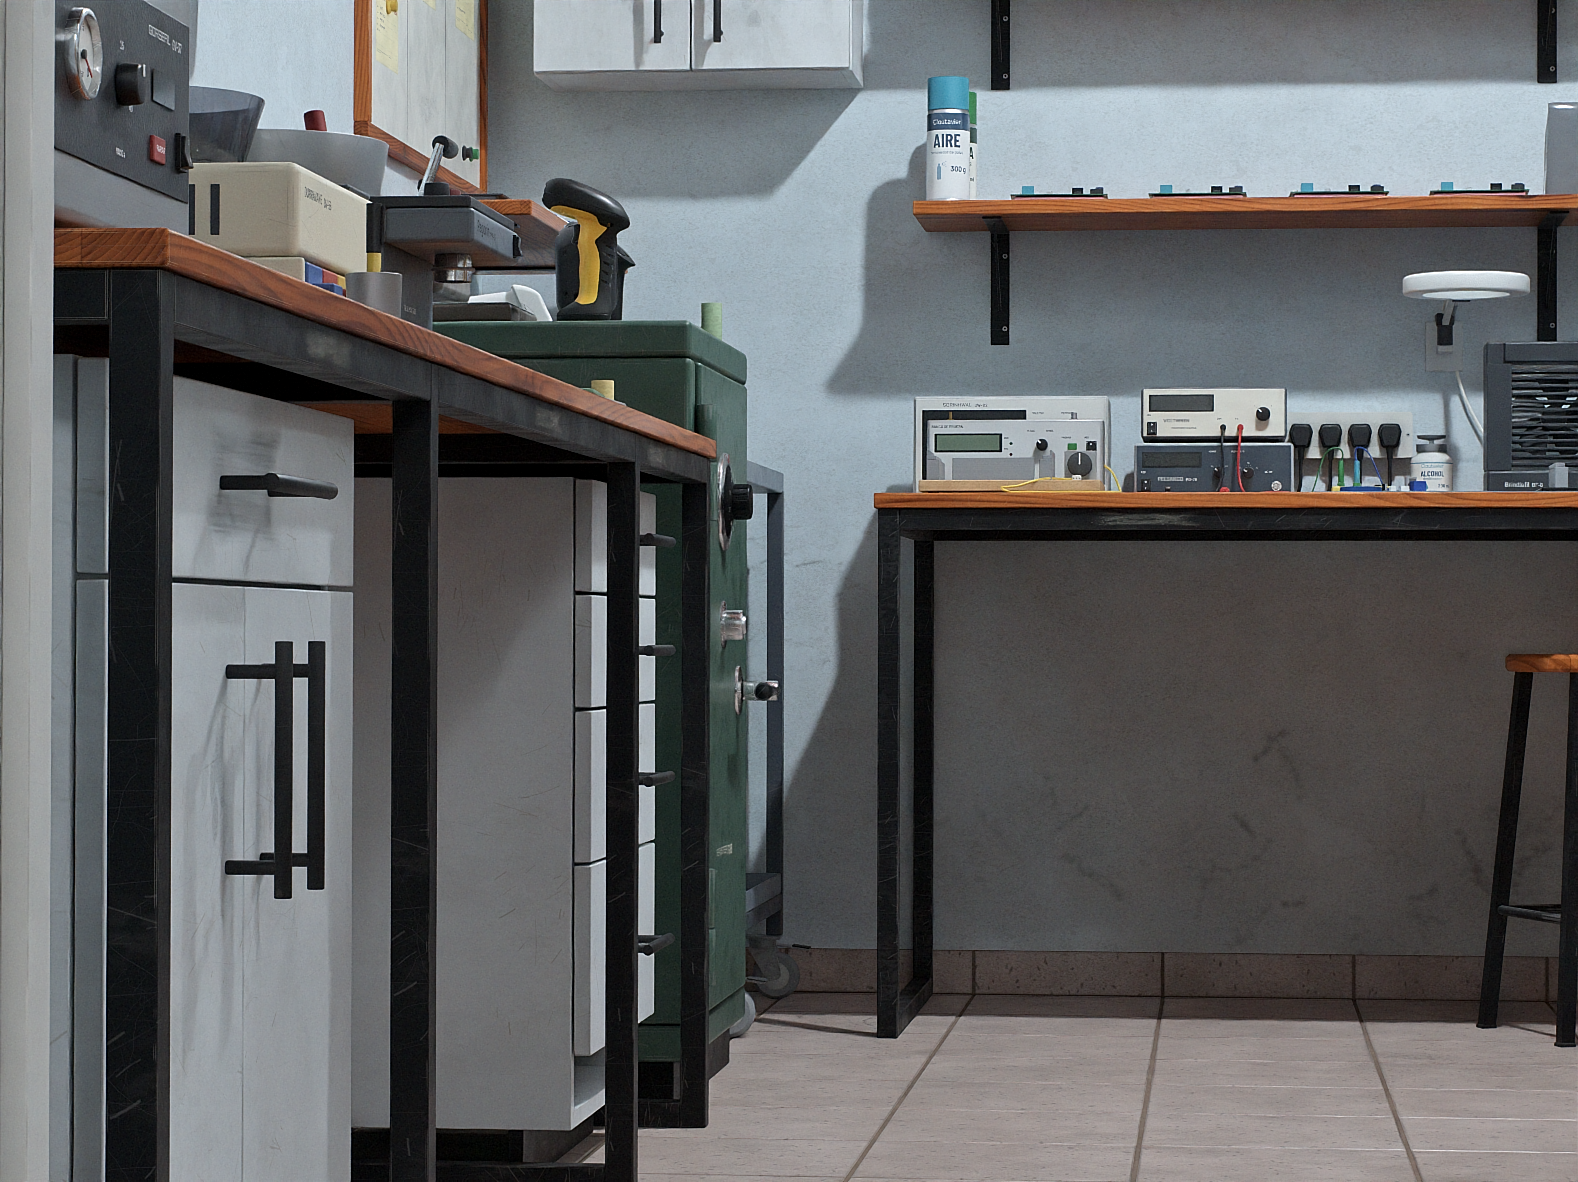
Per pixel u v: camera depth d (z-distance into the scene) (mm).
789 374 6282
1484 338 6160
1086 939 6217
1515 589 6149
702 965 4536
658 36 6047
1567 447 5978
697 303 6301
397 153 5597
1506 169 6160
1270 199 5942
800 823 6271
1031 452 5748
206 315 2300
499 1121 4045
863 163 6274
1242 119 6207
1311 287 6191
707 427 4708
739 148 6296
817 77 6155
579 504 4047
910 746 6253
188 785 2464
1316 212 5956
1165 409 5921
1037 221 6096
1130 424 6220
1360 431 6129
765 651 6281
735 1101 4797
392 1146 2950
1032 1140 4433
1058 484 5584
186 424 2458
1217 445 5910
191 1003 2471
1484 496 5462
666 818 4681
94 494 2281
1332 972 6169
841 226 6276
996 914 6234
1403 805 6164
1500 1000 6141
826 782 6267
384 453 4017
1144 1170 4187
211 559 2519
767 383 6286
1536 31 6157
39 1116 1590
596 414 3700
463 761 4054
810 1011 5949
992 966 6229
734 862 5060
